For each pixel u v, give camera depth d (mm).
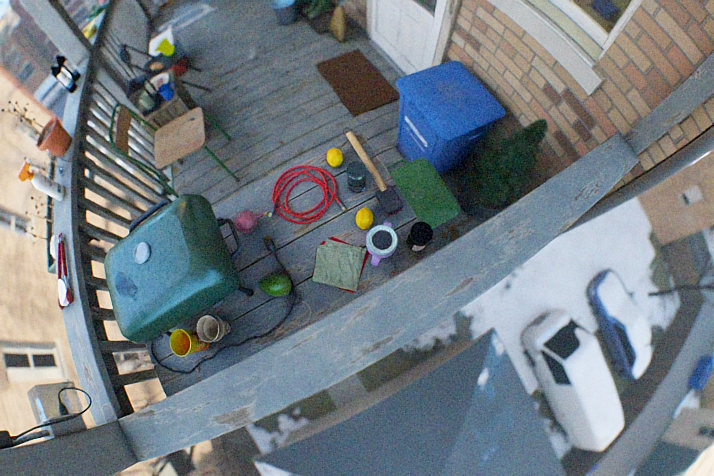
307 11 2317
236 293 848
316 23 2298
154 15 2307
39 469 184
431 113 1270
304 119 1985
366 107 1995
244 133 1968
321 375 577
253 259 875
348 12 2301
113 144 1058
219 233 721
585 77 802
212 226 698
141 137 1561
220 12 2464
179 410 546
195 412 547
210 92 2097
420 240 782
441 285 623
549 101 1093
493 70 1310
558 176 693
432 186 1366
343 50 2182
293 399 563
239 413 552
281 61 2161
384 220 903
